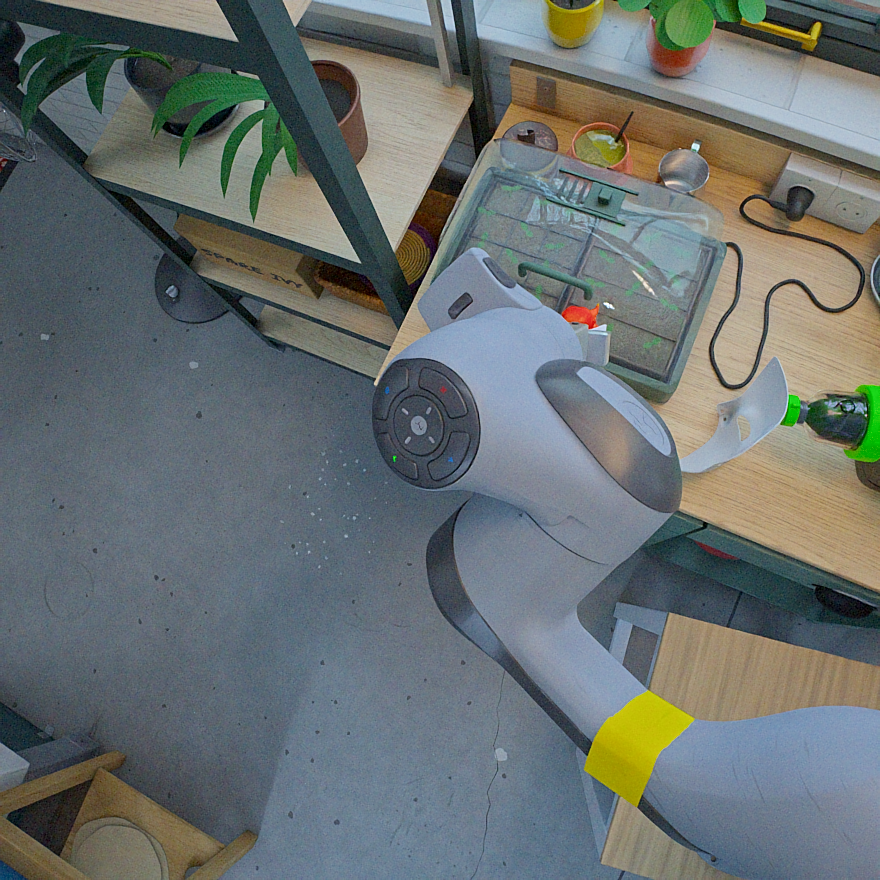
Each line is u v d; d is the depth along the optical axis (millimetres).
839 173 871
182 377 2008
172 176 1060
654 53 844
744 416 852
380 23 993
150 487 1949
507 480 356
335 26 1079
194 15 564
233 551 1872
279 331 1836
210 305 2021
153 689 1823
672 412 926
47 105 1924
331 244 988
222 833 1714
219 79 852
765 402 837
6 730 1747
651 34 826
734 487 893
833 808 276
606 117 997
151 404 2005
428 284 1018
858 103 834
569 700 386
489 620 411
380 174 1002
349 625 1785
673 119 936
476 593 409
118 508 1951
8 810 1354
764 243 957
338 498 1860
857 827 268
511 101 1066
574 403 365
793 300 933
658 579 1696
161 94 948
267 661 1795
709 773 327
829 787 280
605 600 1705
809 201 900
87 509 1966
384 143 1013
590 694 385
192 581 1872
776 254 951
